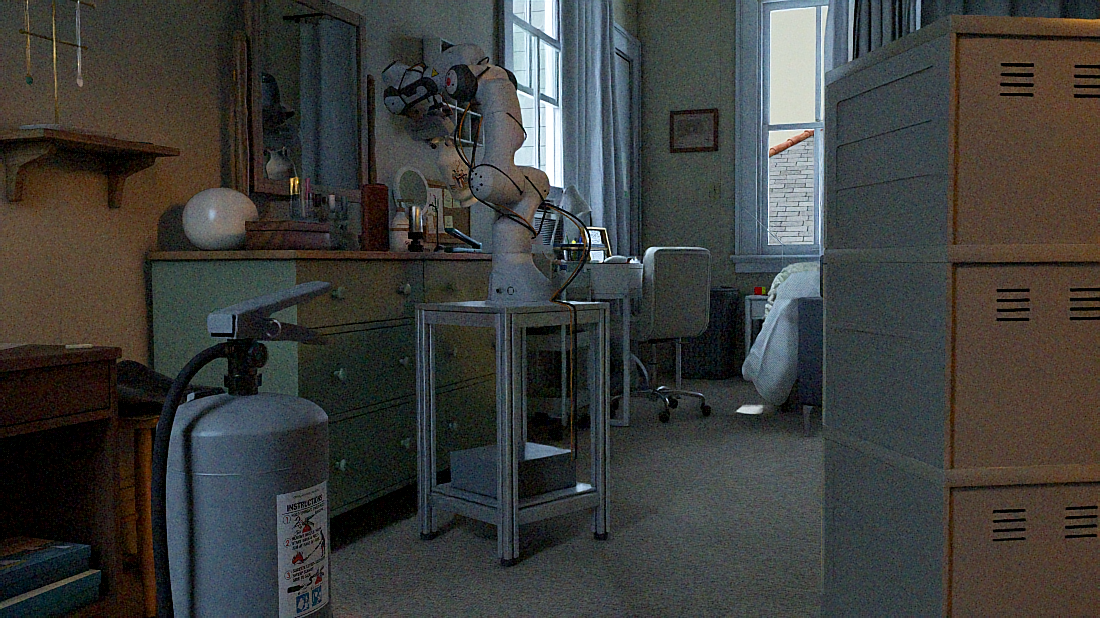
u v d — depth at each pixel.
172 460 1.140
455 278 3.333
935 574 1.646
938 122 1.618
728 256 6.981
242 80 2.889
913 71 1.696
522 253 2.752
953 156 1.592
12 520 2.087
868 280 1.873
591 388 2.807
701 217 7.035
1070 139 1.630
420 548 2.745
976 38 1.599
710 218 7.013
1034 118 1.619
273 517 1.145
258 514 1.136
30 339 2.314
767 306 5.344
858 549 1.935
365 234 2.883
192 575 1.135
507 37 4.880
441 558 2.650
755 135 6.857
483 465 2.717
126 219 2.588
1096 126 1.635
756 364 5.230
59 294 2.390
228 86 2.960
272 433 1.140
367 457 2.817
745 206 6.904
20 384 1.781
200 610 1.135
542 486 2.740
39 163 2.332
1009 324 1.631
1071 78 1.625
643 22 7.113
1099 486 1.667
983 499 1.639
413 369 3.065
